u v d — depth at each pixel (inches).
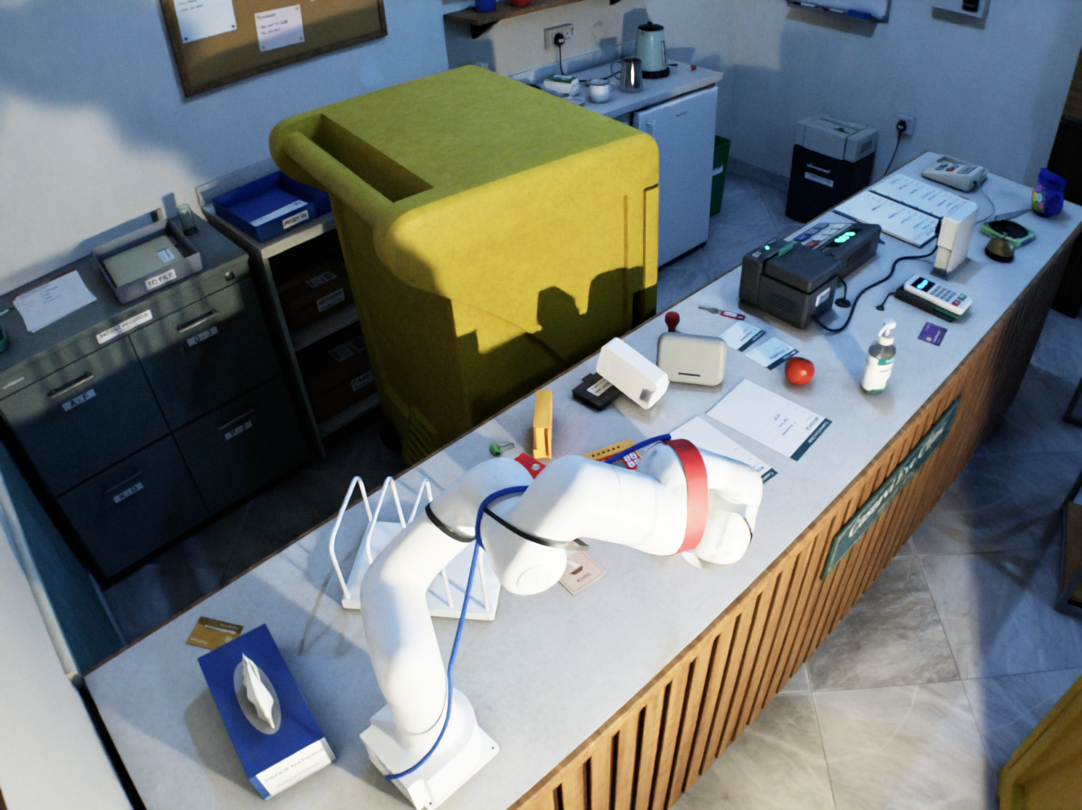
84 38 78.43
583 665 44.12
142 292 81.04
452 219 59.02
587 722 41.33
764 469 55.30
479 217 60.37
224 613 47.79
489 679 43.70
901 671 80.44
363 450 112.71
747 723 72.72
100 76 81.89
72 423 80.59
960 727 74.51
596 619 46.52
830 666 81.82
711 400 61.49
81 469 83.79
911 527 86.41
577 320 73.89
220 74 91.87
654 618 46.32
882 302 71.33
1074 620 82.79
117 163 88.49
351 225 84.04
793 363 61.12
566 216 65.48
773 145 169.12
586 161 63.47
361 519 53.64
